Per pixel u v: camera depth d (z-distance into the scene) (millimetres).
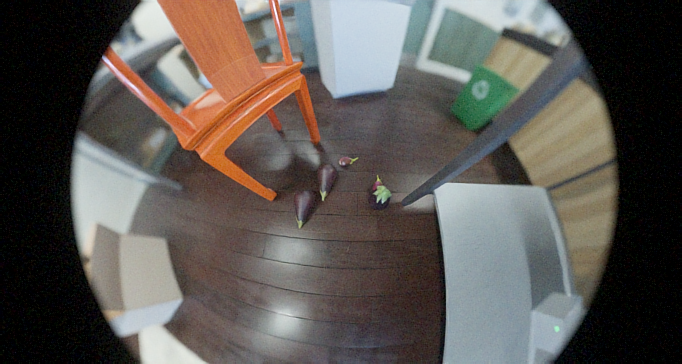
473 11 612
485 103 639
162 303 232
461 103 852
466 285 251
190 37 94
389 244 526
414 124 875
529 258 240
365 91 1076
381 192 470
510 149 687
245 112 300
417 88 1191
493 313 192
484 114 690
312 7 559
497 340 143
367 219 579
